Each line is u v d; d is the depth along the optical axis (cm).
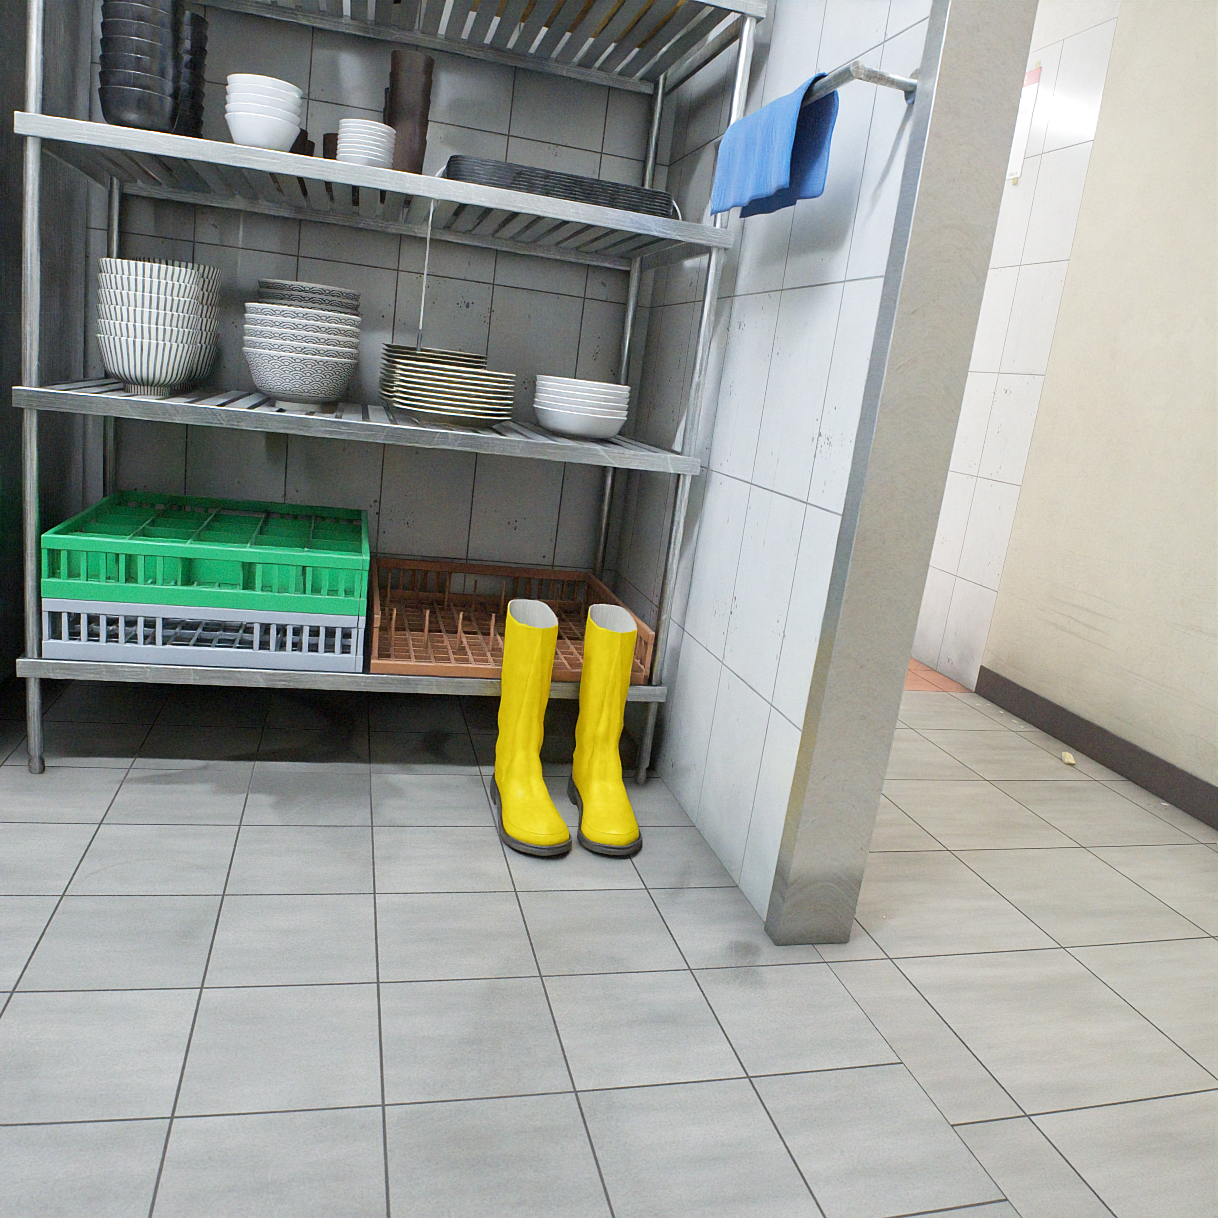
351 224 187.8
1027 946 138.5
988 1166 95.2
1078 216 240.1
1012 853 169.2
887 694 124.7
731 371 161.4
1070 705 234.1
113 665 148.7
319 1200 81.7
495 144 192.7
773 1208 87.1
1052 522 244.1
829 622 122.3
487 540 213.7
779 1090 102.9
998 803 191.5
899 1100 103.5
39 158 129.7
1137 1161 97.8
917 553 120.3
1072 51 244.2
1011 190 266.3
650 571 197.4
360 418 156.0
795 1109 100.3
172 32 135.8
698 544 171.6
